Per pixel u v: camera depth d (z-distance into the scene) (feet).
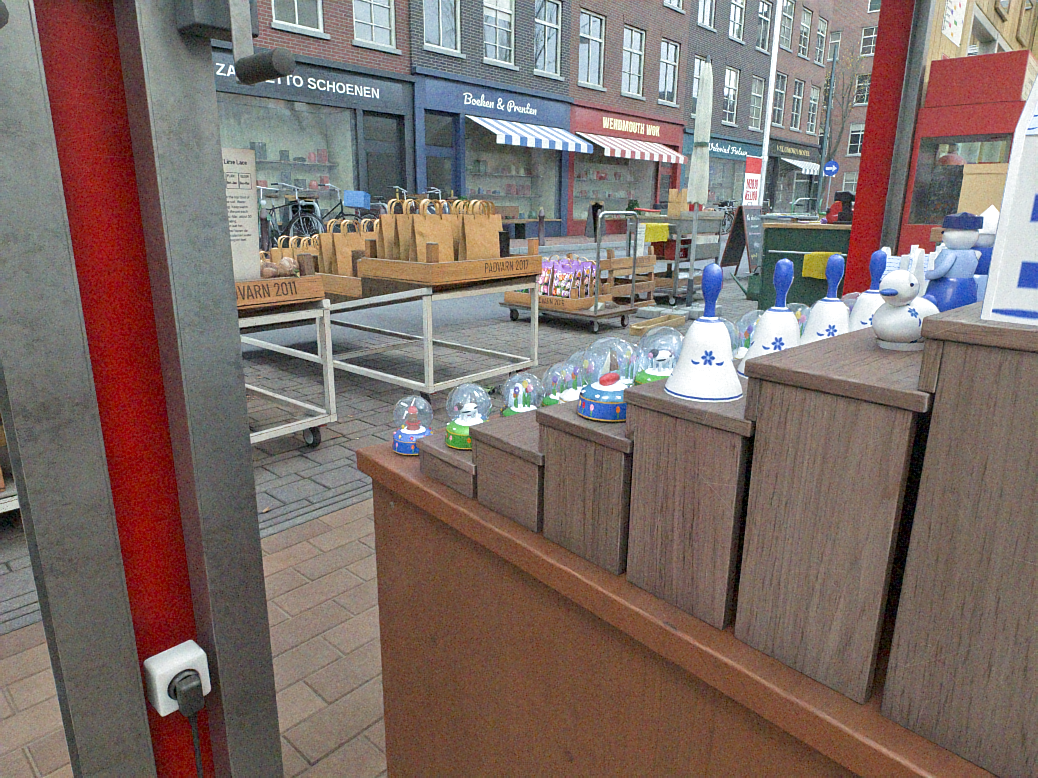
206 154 2.498
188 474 2.722
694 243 19.280
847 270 10.603
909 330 1.320
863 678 1.194
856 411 1.127
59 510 2.346
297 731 4.056
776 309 1.575
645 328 16.484
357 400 10.940
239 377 2.749
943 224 1.494
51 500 2.322
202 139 2.478
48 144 2.137
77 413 2.334
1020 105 8.775
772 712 1.260
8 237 2.103
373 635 4.967
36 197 2.138
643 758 1.597
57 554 2.366
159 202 2.414
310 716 4.185
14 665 4.613
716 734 1.414
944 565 1.063
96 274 2.505
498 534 1.846
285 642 4.878
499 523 1.884
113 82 2.436
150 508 2.804
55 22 2.280
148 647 2.903
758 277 22.895
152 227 2.500
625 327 17.779
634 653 1.562
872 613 1.163
